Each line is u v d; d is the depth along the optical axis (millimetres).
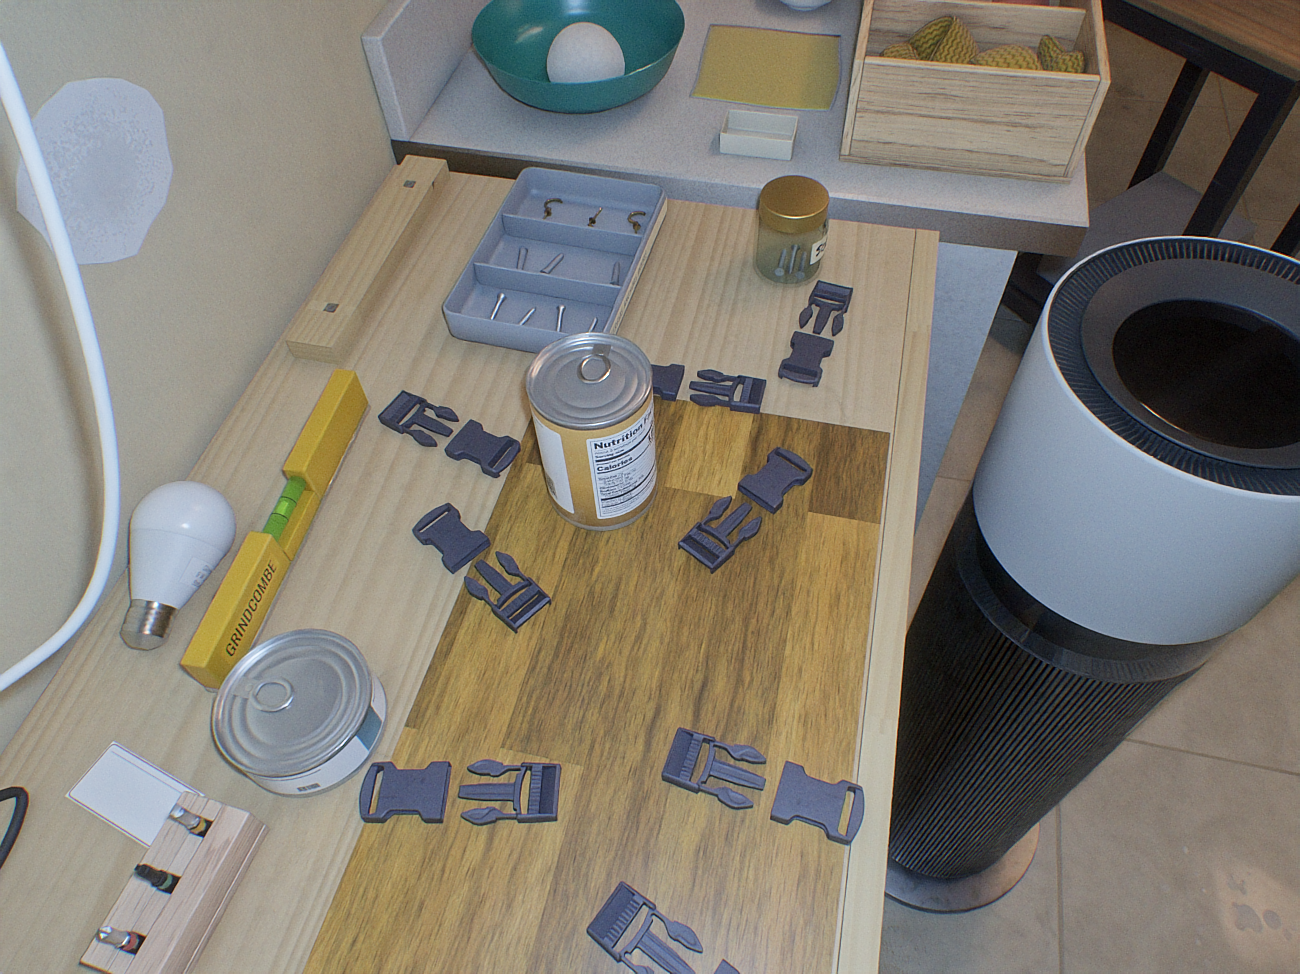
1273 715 1450
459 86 916
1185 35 1316
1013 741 888
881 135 799
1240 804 1371
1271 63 1240
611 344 562
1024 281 1835
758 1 1001
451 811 503
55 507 551
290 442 662
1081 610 690
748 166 827
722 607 573
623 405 533
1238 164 1340
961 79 746
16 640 540
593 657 555
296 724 500
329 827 501
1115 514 605
